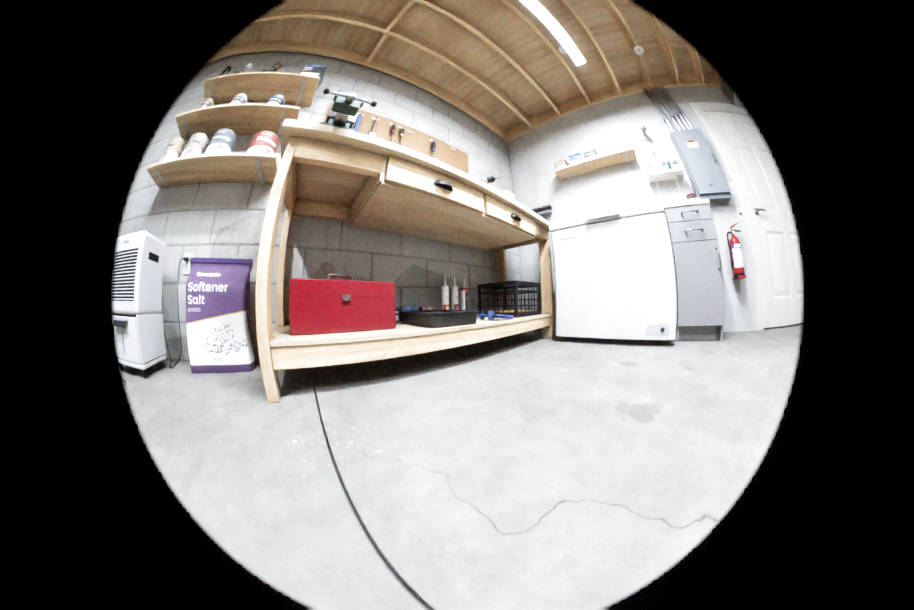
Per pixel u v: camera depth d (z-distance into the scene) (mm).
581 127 1484
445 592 52
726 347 441
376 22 513
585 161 1388
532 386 633
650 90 719
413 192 743
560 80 1200
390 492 211
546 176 1904
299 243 882
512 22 597
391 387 652
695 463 104
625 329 979
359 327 712
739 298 550
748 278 462
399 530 141
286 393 476
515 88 1447
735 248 516
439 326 852
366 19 448
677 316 806
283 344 446
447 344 842
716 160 462
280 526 78
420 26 667
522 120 1961
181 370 292
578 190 1655
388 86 1148
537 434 362
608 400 439
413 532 141
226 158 386
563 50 726
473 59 1096
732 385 200
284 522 88
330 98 855
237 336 535
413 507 186
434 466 284
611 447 257
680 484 91
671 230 811
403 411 489
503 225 1131
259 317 399
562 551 88
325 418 396
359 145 564
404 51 943
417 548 115
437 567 88
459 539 133
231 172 486
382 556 102
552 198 1882
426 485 235
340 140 513
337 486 198
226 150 393
